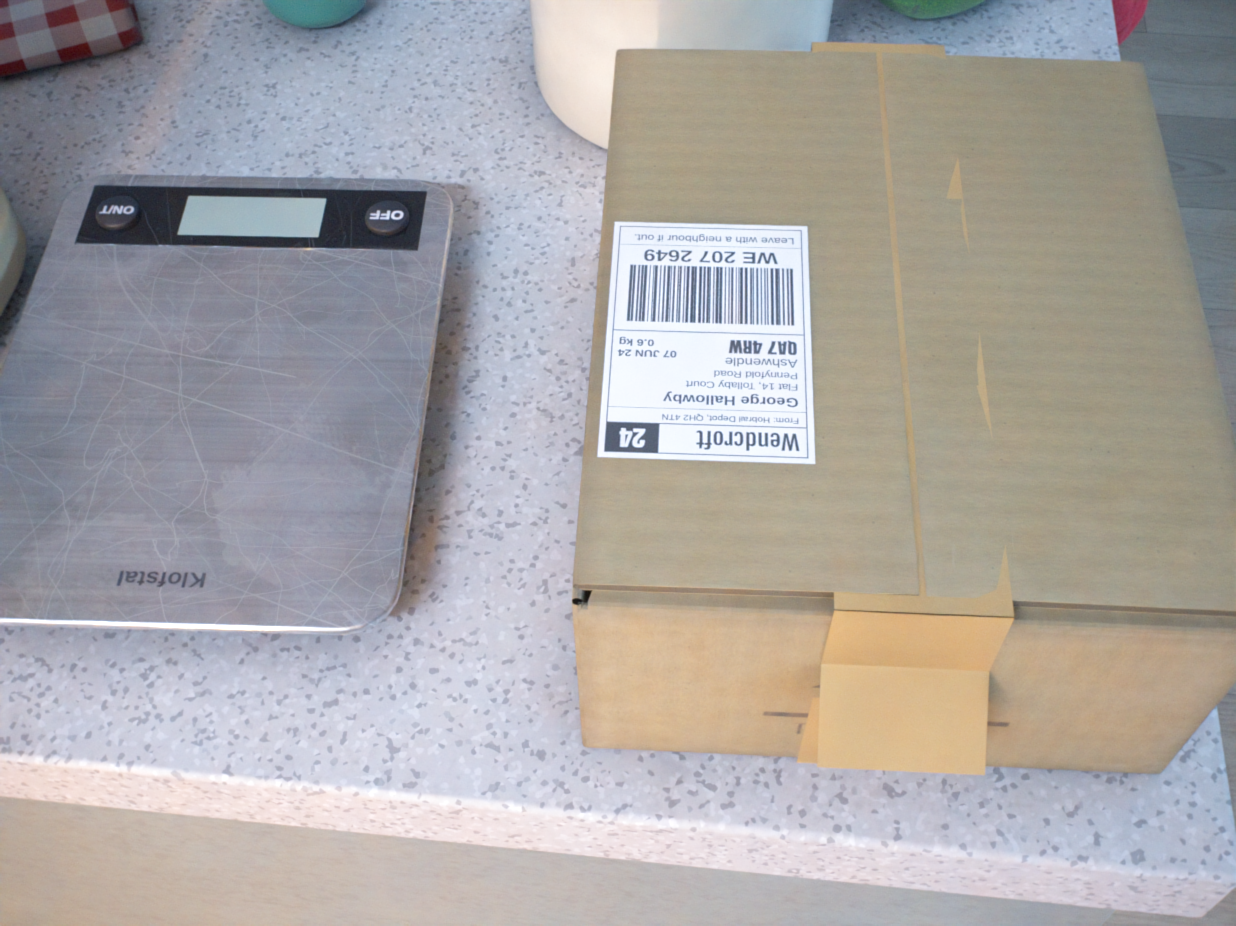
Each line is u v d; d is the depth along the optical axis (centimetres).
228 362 53.2
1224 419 41.2
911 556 38.4
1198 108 197.2
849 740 40.2
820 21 59.8
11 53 65.6
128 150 63.3
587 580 38.3
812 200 46.3
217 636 49.2
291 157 62.9
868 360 42.4
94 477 50.3
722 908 61.2
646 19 55.8
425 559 50.9
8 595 47.6
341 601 47.3
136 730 47.2
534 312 57.5
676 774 46.1
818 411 41.3
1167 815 45.1
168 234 57.0
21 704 47.8
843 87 49.4
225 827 59.4
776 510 39.4
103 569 48.1
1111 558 38.4
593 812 45.4
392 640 49.0
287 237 56.8
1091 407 41.4
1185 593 37.8
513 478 52.8
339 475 50.2
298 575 47.9
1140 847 44.5
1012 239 45.2
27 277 58.9
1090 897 46.4
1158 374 42.1
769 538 38.9
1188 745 46.4
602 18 56.7
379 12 68.6
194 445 51.0
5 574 48.0
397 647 48.8
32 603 47.4
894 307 43.6
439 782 46.0
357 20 68.3
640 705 43.4
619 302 43.8
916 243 45.1
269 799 47.1
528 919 65.8
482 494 52.4
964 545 38.7
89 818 60.4
